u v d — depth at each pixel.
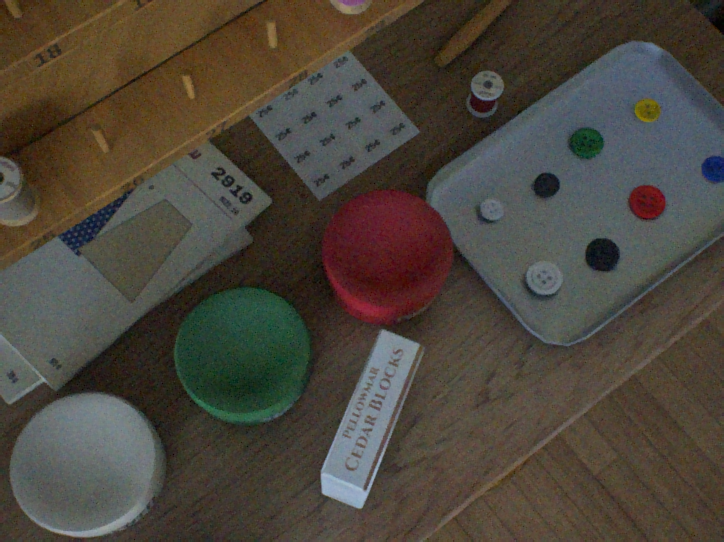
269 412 0.641
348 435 0.560
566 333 0.705
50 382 0.671
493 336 0.707
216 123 0.502
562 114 0.765
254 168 0.744
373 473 0.553
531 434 0.685
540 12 0.797
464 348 0.703
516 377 0.698
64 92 0.479
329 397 0.688
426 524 0.662
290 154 0.748
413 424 0.684
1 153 0.487
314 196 0.738
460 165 0.742
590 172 0.749
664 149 0.757
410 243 0.678
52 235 0.486
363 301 0.662
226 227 0.712
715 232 0.732
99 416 0.631
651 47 0.772
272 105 0.761
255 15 0.523
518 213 0.736
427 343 0.704
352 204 0.685
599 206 0.740
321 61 0.520
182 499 0.662
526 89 0.774
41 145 0.494
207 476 0.668
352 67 0.774
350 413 0.564
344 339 0.703
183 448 0.673
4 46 0.441
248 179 0.725
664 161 0.754
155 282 0.697
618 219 0.737
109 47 0.472
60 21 0.447
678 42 0.792
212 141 0.750
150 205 0.716
